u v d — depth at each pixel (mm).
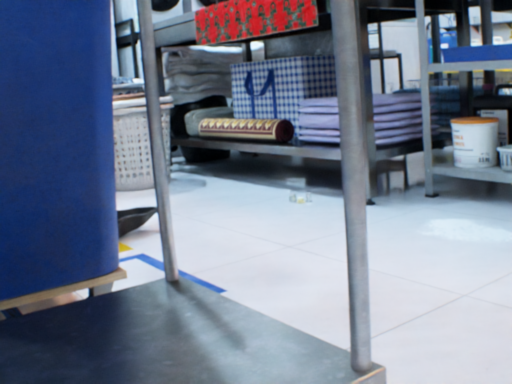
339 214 2122
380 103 2282
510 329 1080
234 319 887
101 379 723
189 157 3805
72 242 1134
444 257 1545
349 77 632
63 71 1068
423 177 2690
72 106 1089
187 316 913
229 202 2489
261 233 1952
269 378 699
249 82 3103
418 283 1376
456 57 2089
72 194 1118
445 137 2471
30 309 1402
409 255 1590
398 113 2349
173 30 3177
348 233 668
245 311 915
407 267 1496
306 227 1981
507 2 2519
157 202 1062
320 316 1241
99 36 1098
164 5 6464
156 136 1037
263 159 3709
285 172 3142
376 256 1609
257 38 3653
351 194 656
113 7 6881
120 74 7011
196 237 1968
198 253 1781
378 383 696
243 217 2199
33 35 1024
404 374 964
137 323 898
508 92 5117
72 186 1116
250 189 2742
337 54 632
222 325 869
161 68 3429
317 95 2862
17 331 891
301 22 2296
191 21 3010
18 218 1065
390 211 2102
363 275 673
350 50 626
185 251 1813
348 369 704
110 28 1129
